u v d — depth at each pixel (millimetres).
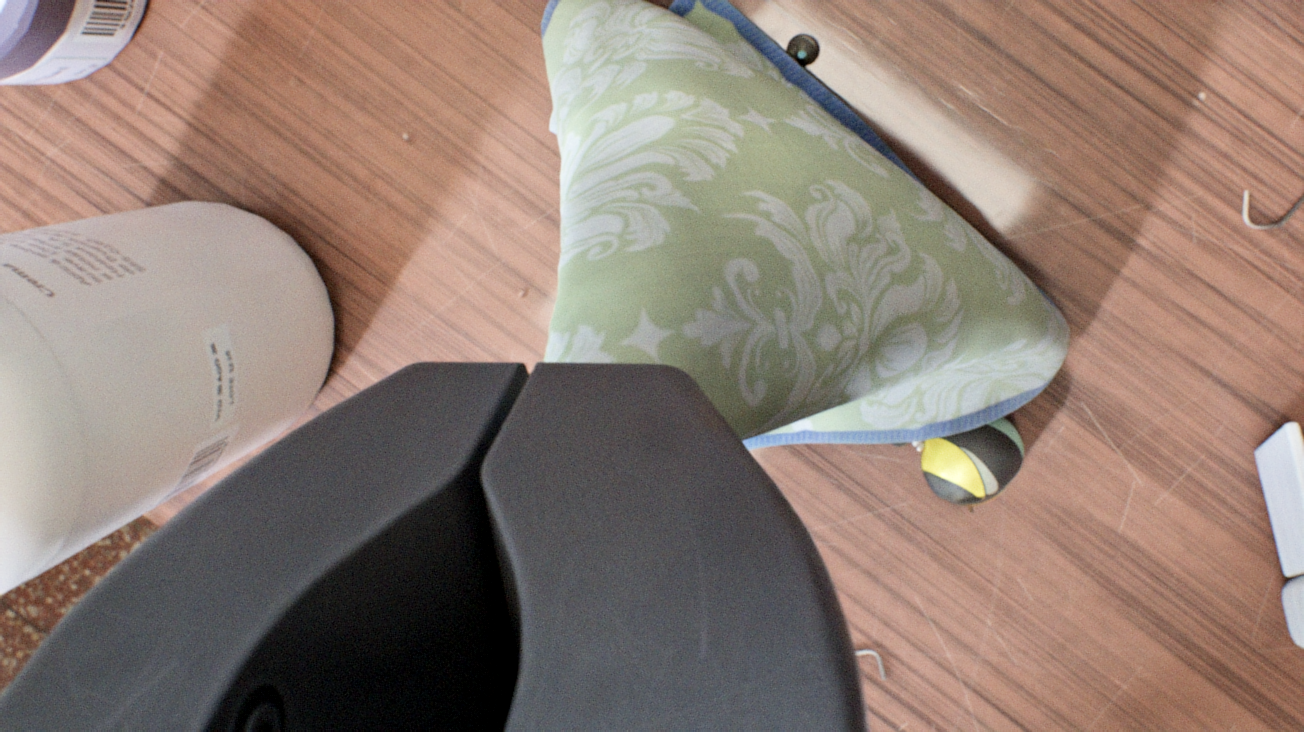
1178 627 341
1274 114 312
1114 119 318
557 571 107
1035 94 320
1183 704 345
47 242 271
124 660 100
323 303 347
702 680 95
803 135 247
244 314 307
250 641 101
